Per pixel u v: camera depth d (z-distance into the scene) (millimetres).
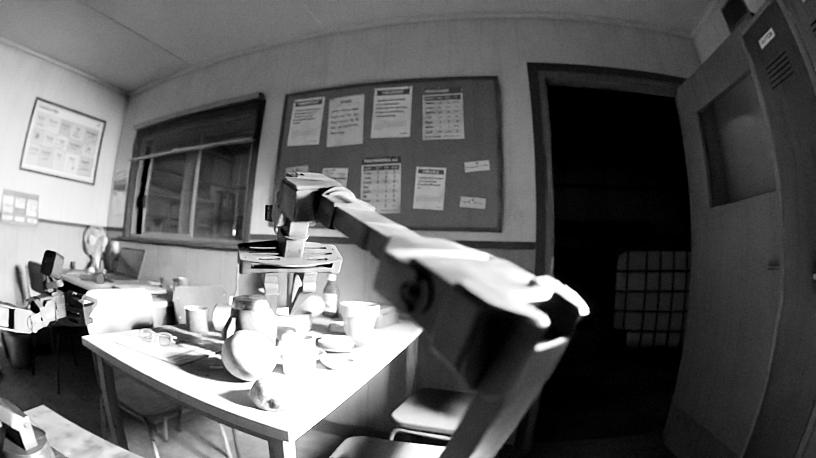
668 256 2953
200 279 2149
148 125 2421
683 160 9439
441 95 1810
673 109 7916
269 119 2108
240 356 686
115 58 2003
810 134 388
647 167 10038
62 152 2012
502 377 173
